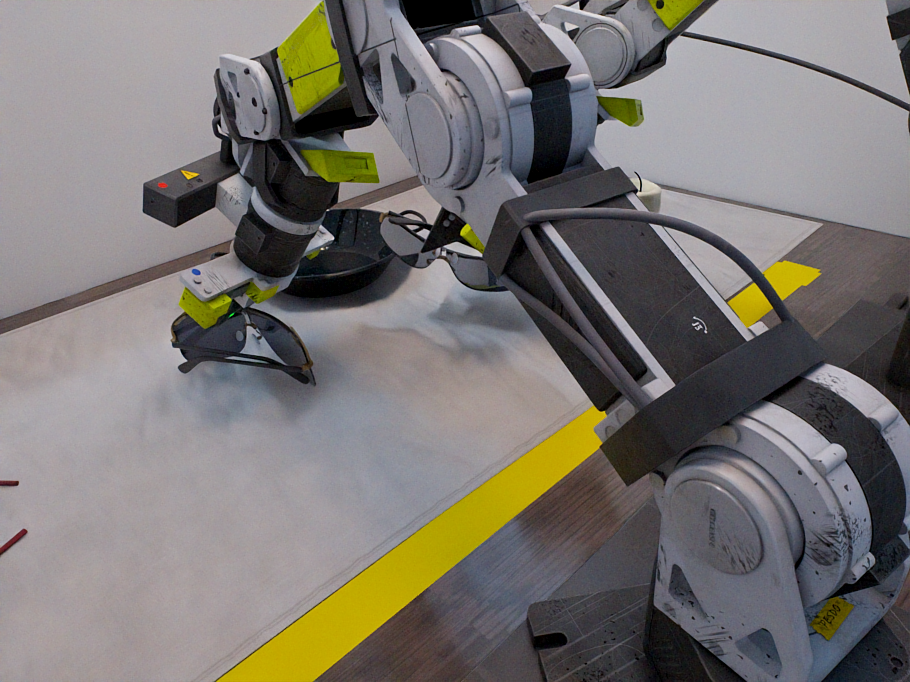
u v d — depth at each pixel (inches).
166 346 27.82
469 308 29.22
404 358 26.20
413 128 12.41
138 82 31.15
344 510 19.62
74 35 28.85
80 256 31.94
